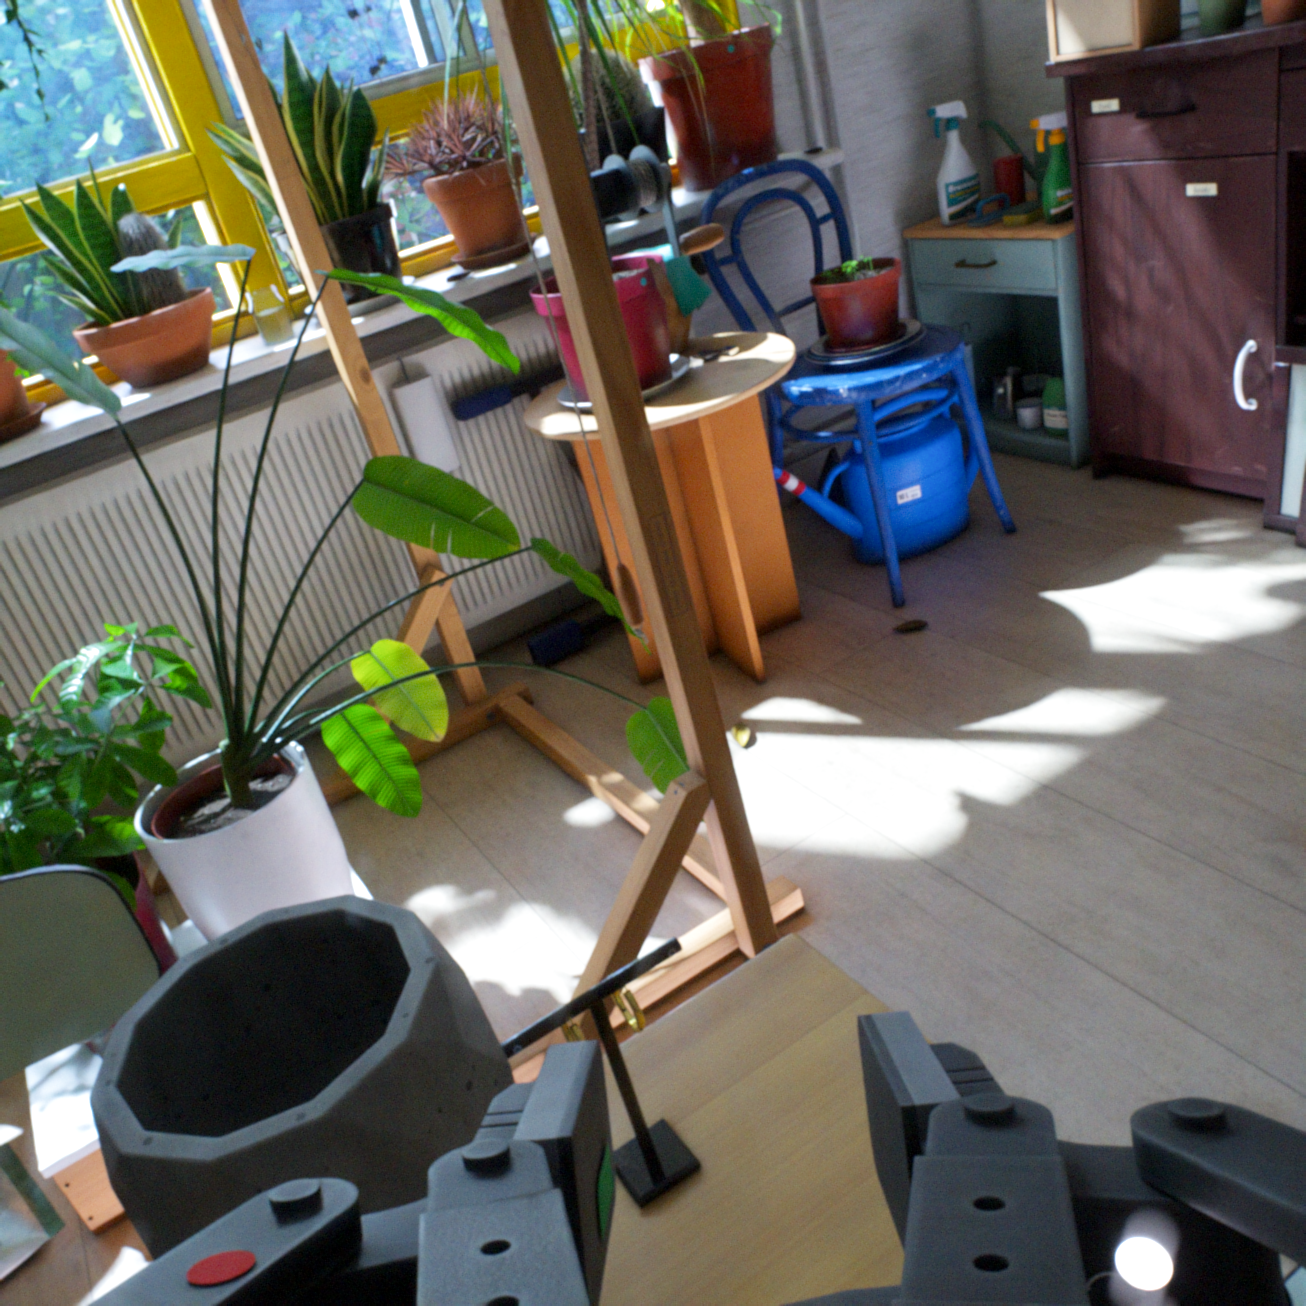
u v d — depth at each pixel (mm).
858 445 2556
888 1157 145
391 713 1796
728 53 2380
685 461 2210
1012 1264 82
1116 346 2543
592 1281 133
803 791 1980
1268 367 2263
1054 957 1535
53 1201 1598
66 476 2183
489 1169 120
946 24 2900
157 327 2039
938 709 2093
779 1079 522
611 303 1235
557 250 1212
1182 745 1842
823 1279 437
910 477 2549
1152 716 1924
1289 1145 106
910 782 1929
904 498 2565
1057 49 2302
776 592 2469
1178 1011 1415
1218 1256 107
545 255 2338
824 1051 529
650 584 1381
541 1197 101
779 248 2854
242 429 2234
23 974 770
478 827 2129
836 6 2736
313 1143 335
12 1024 778
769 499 2382
